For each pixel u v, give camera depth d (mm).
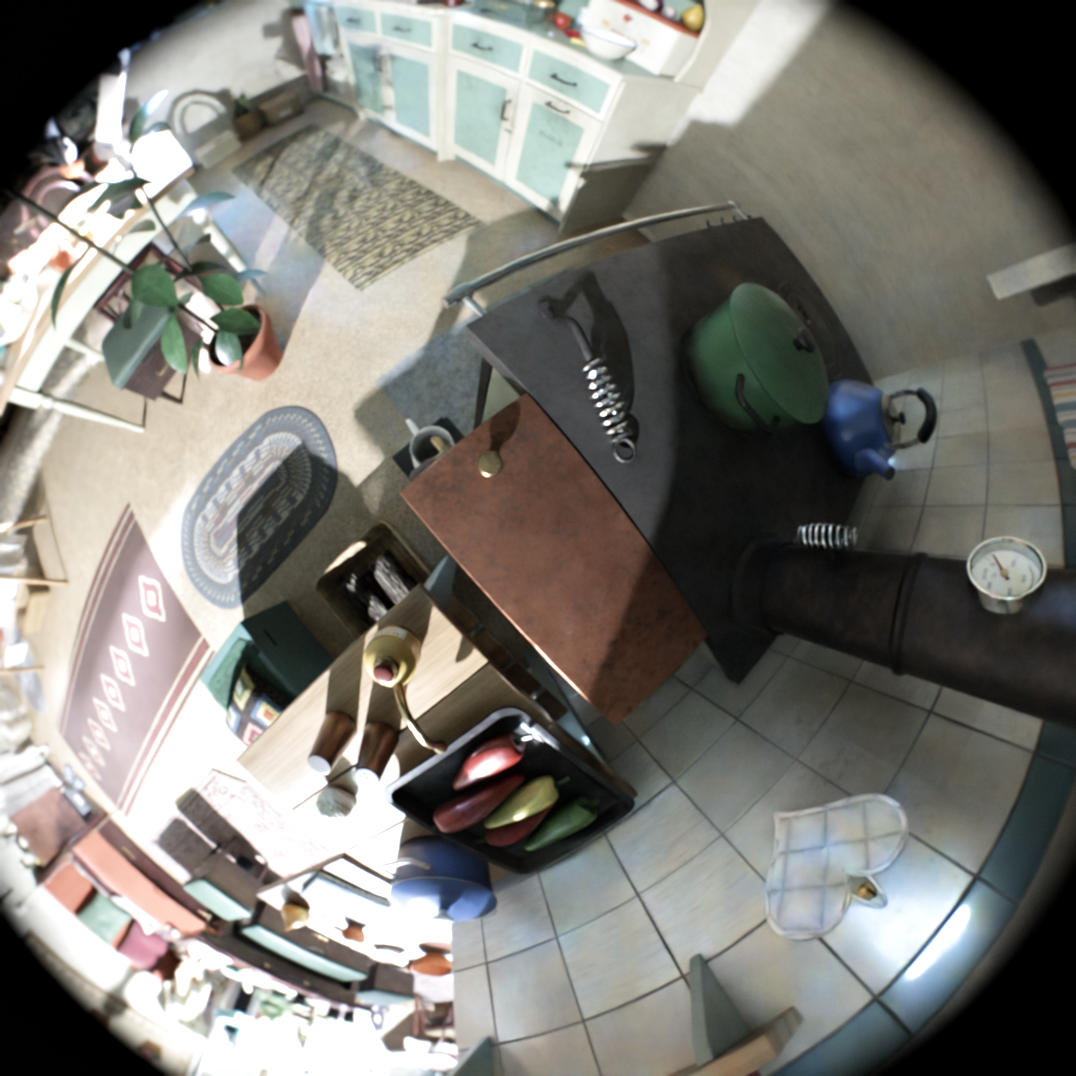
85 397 696
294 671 817
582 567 378
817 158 337
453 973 257
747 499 417
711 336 320
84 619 778
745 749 406
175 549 939
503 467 357
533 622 372
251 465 997
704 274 392
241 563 1012
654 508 391
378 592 1044
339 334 1027
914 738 189
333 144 837
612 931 255
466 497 353
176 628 946
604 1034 108
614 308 369
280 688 749
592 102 428
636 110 448
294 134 749
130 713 861
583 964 219
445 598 555
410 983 964
